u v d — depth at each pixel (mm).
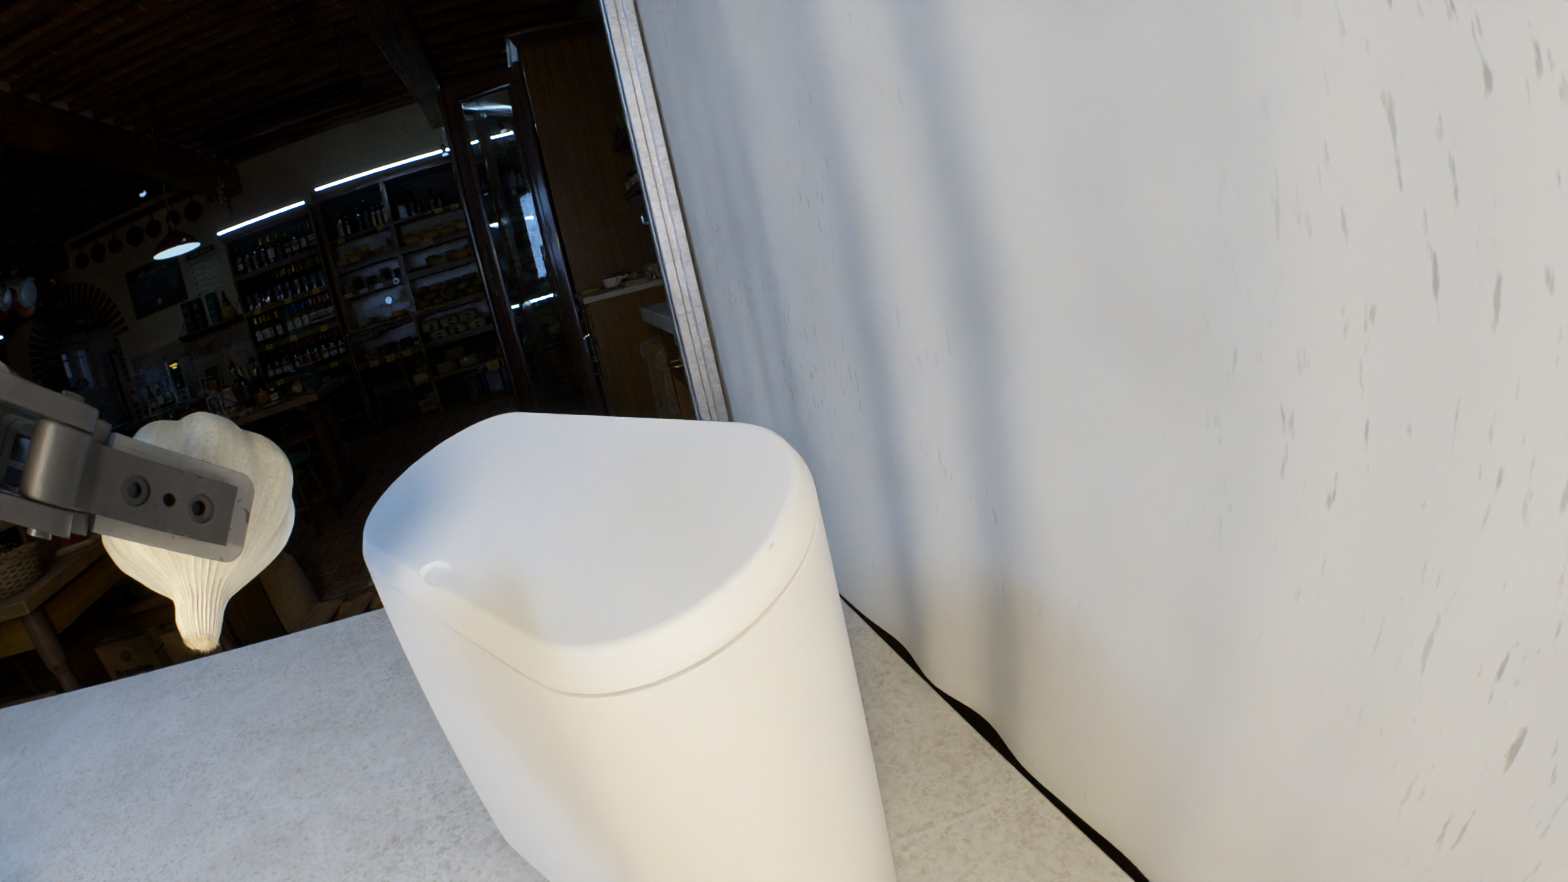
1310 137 110
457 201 6026
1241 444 158
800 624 172
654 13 549
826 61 307
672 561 176
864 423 413
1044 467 251
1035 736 302
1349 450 124
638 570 179
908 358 332
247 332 5642
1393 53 83
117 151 3149
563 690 163
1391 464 113
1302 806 146
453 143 3308
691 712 159
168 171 3882
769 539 169
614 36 589
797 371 484
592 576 184
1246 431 155
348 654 580
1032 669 293
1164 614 204
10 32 1573
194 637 126
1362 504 122
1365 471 120
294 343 5821
